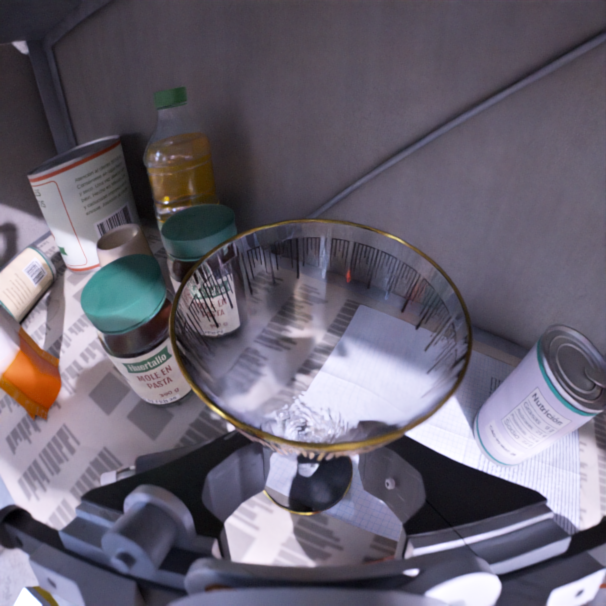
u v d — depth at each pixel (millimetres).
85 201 306
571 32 94
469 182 222
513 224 221
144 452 205
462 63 154
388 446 98
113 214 354
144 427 222
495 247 247
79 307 322
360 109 226
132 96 316
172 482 71
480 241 252
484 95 163
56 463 182
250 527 171
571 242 193
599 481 159
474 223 245
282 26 190
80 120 399
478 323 312
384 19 154
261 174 328
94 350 276
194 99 287
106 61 283
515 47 123
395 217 287
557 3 87
